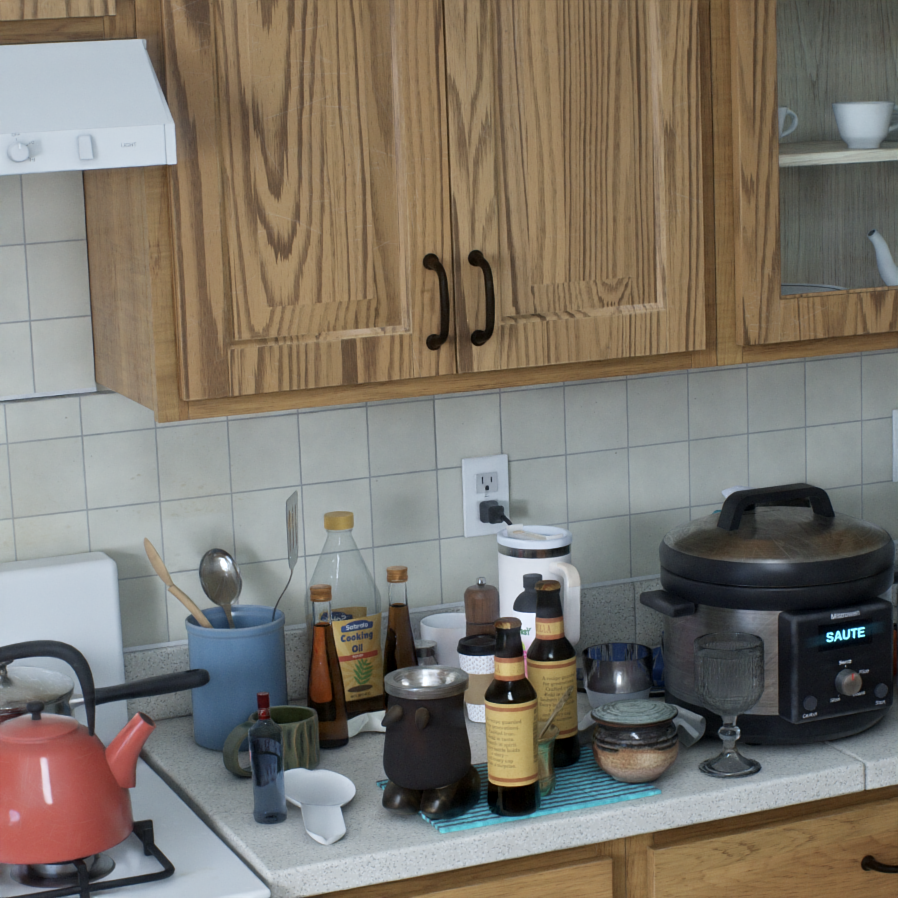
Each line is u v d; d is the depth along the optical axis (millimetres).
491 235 2819
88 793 2466
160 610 3063
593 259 2880
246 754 2917
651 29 2868
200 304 2688
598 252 2881
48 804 2443
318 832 2597
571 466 3271
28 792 2444
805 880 2796
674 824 2691
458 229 2801
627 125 2870
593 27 2830
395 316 2794
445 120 2772
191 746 2958
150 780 2852
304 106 2700
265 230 2706
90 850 2463
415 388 2834
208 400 2732
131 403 3003
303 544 3129
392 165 2763
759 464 3393
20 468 2958
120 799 2504
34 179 2906
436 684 2686
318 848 2567
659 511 3339
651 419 3310
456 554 3222
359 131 2732
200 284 2684
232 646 2898
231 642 2897
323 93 2707
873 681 2835
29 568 2915
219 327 2701
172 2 2617
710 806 2707
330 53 2703
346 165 2733
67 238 2935
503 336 2847
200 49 2639
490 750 2629
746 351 3011
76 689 2953
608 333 2904
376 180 2753
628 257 2899
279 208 2708
